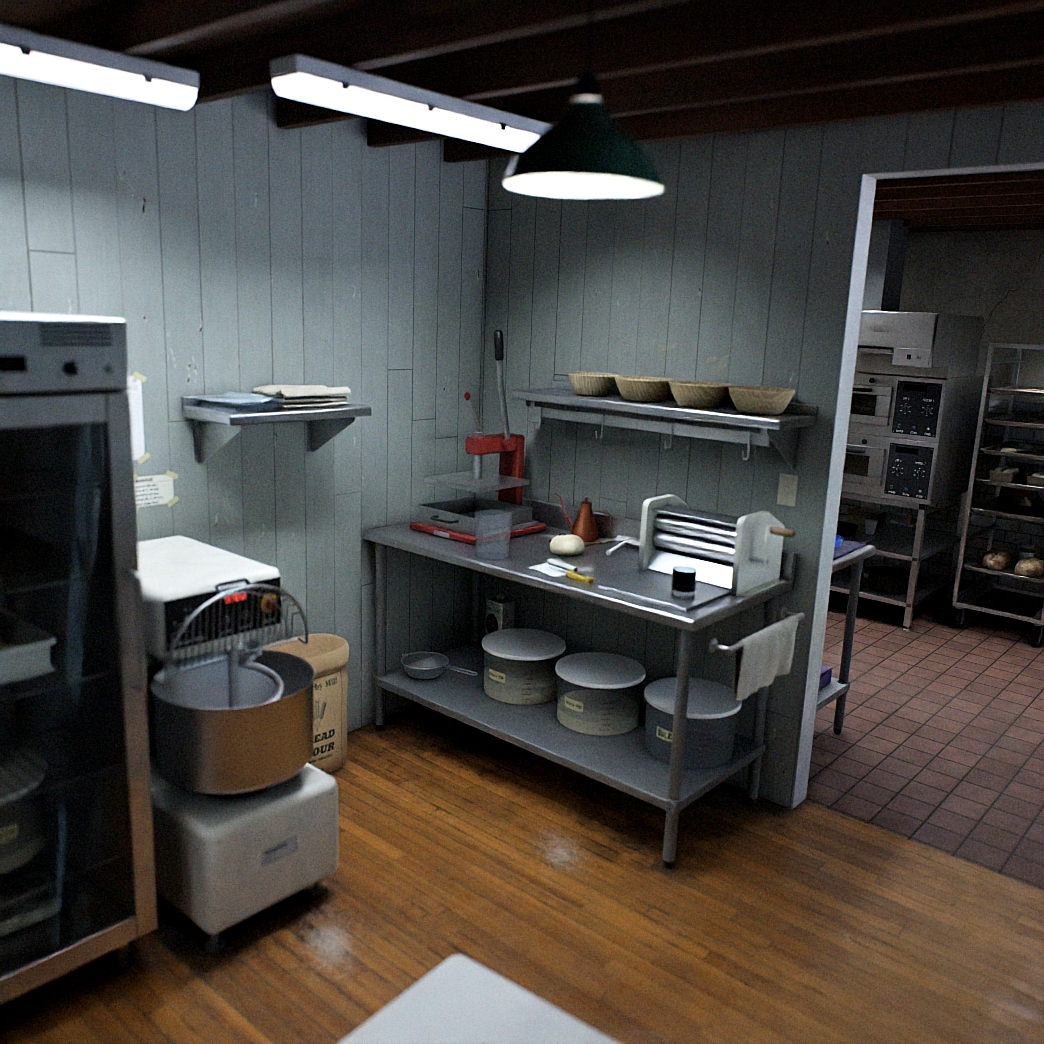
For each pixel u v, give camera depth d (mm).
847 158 3105
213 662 2707
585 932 2814
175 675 2849
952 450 5656
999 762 4035
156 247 3068
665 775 3277
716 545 3273
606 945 2760
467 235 4108
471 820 3409
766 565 3314
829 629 5714
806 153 3193
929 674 5033
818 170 3174
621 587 3187
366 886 2996
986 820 3551
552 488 4142
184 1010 2442
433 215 3941
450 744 4000
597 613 4072
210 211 3188
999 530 6216
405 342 3944
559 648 3876
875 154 3045
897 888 3098
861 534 6194
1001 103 2555
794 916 2930
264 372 3454
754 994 2582
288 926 2788
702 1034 2430
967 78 2593
